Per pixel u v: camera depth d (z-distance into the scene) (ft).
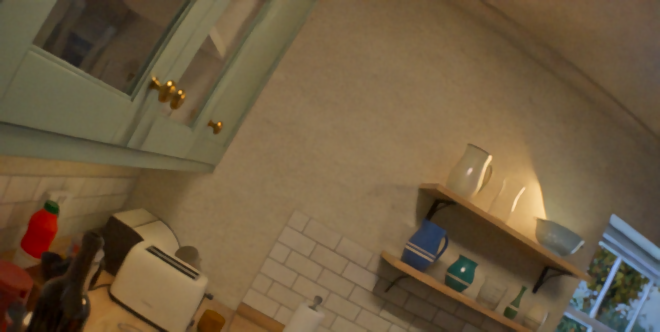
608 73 6.061
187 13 1.909
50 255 3.107
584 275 5.803
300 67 6.375
